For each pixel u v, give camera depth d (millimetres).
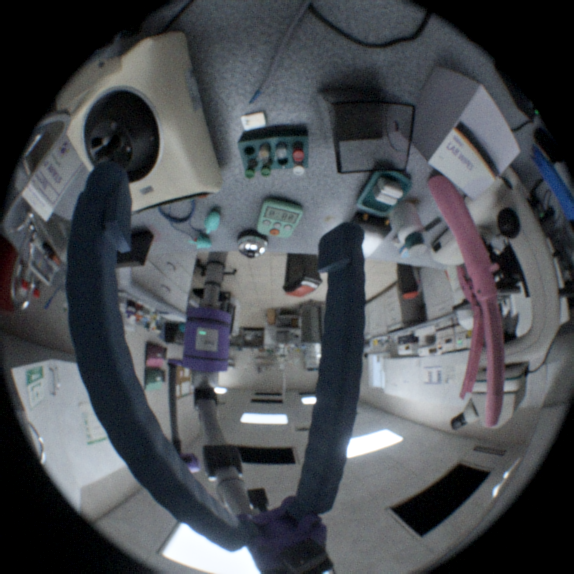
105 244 54
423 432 1825
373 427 2660
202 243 350
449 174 117
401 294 2197
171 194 157
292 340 4818
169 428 1467
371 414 3416
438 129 85
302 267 1777
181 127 93
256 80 100
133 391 53
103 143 59
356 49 56
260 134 165
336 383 121
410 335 2359
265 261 2323
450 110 58
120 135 65
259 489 131
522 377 82
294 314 5060
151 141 93
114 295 64
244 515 69
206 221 292
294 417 3784
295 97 124
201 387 822
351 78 93
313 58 75
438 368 1862
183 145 108
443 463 867
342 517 662
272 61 79
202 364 815
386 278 2795
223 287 3173
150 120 73
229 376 7180
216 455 342
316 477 93
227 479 261
